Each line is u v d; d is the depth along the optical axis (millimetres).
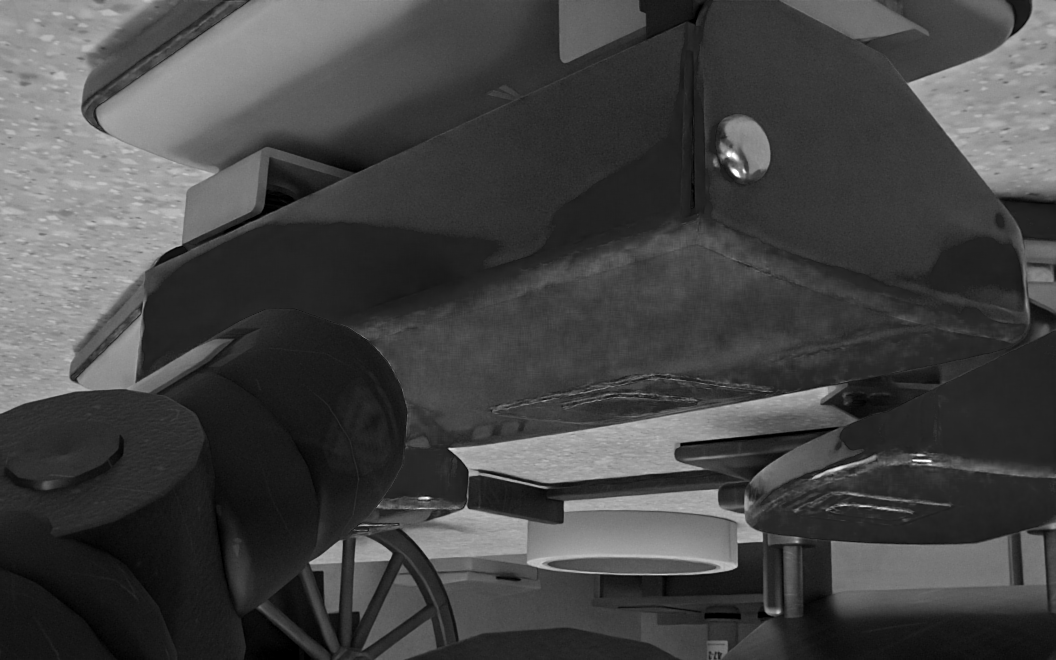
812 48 118
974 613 386
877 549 3529
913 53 148
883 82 124
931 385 285
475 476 487
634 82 112
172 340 169
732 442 415
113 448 90
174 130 176
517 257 120
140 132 177
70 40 171
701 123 106
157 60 160
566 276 117
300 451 99
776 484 251
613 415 170
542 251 117
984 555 3354
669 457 454
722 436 415
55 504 85
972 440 204
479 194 126
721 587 4451
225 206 174
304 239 149
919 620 390
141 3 161
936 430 204
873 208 119
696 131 107
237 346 104
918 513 247
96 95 170
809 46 117
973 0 137
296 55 154
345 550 600
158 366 170
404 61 154
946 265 125
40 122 196
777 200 110
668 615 4516
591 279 116
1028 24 160
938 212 126
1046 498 226
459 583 3476
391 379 109
